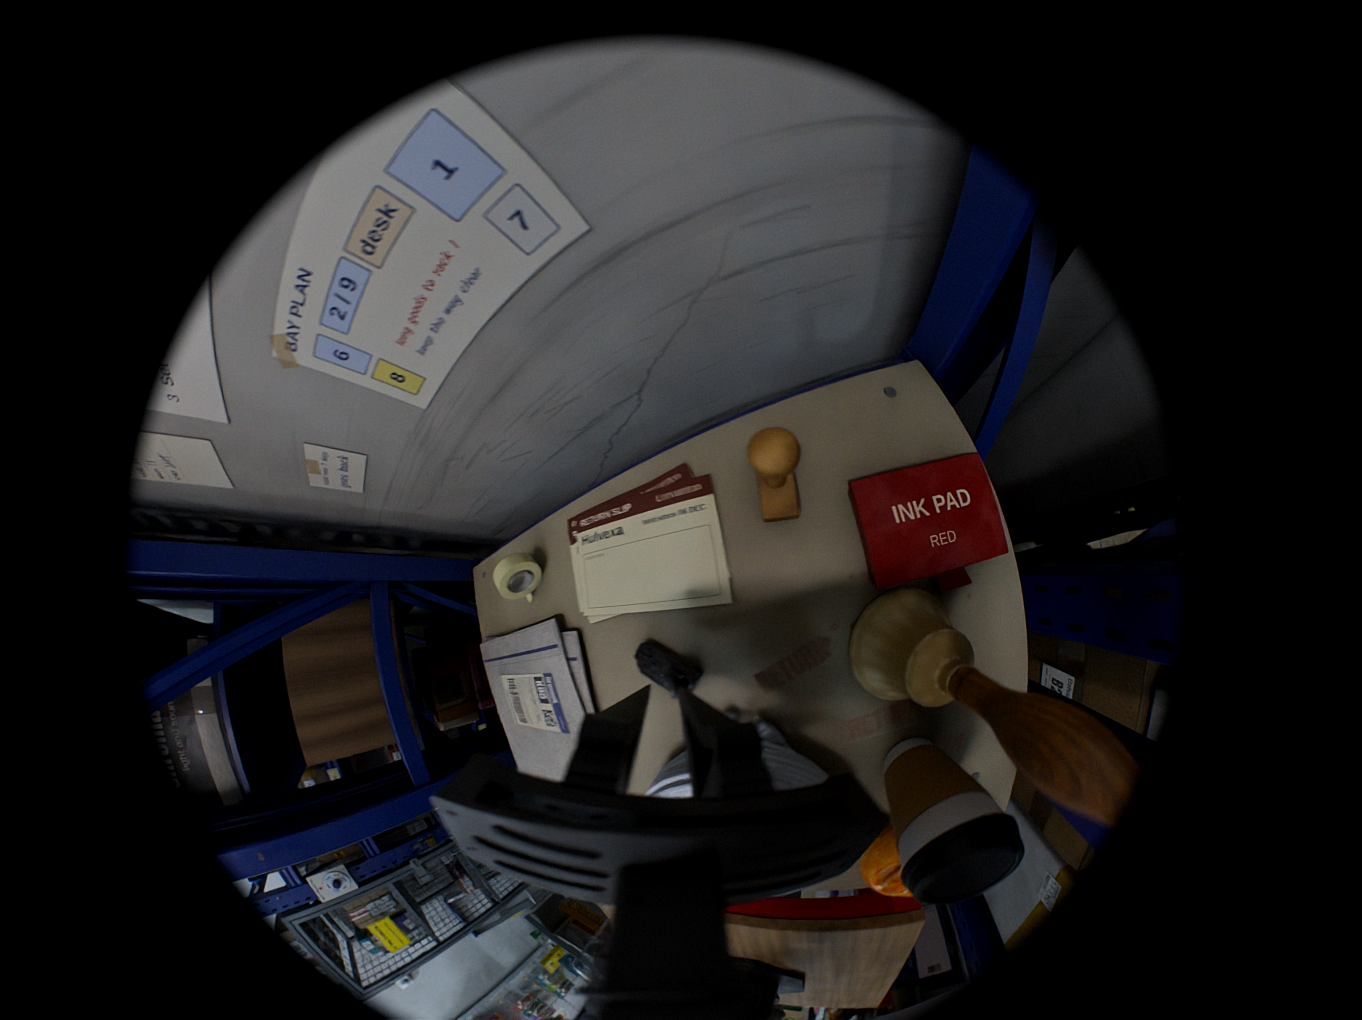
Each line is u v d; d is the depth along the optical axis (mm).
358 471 171
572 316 134
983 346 68
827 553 152
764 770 69
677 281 120
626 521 224
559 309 125
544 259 84
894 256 69
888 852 74
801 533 161
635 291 125
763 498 159
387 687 217
